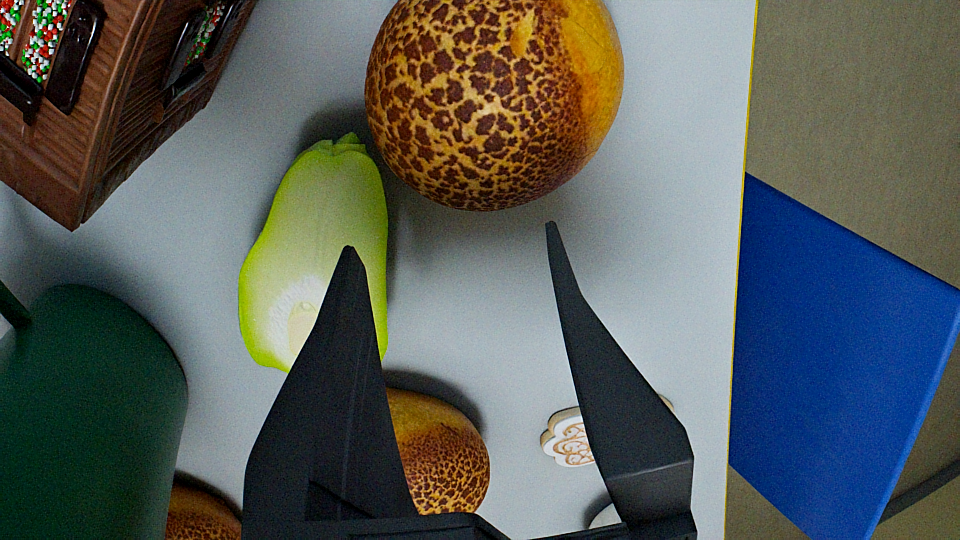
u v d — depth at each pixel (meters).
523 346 0.290
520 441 0.311
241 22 0.150
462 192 0.189
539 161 0.197
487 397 0.287
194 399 0.178
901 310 0.393
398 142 0.172
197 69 0.122
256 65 0.171
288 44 0.177
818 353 0.461
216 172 0.170
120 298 0.145
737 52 0.300
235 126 0.171
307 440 0.085
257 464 0.075
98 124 0.067
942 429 2.454
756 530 1.929
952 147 1.638
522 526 0.337
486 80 0.173
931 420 2.334
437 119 0.170
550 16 0.187
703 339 0.363
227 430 0.193
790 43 1.200
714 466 0.425
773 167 1.298
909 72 1.426
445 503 0.222
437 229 0.242
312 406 0.091
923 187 1.630
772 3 1.140
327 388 0.097
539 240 0.275
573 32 0.194
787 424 0.506
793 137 1.298
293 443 0.083
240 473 0.201
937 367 0.377
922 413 0.393
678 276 0.333
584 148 0.213
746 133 0.324
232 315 0.188
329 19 0.185
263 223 0.190
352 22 0.191
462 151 0.177
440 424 0.240
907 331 0.392
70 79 0.058
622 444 0.107
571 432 0.319
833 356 0.449
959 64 1.523
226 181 0.174
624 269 0.310
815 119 1.314
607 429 0.109
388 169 0.220
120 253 0.143
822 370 0.460
